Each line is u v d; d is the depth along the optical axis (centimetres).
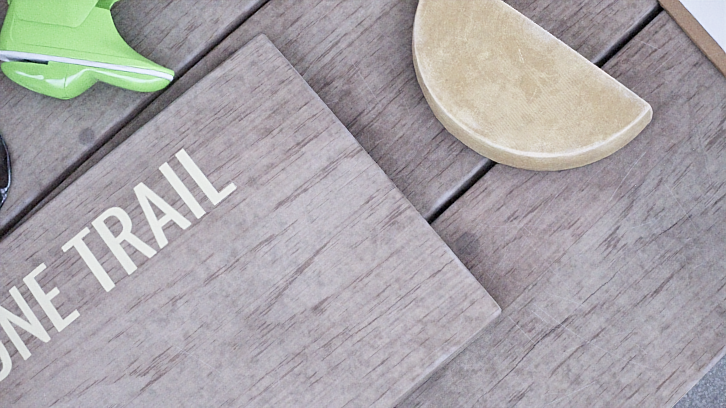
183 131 62.0
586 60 59.3
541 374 58.1
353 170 60.3
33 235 61.3
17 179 64.3
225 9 65.8
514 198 60.8
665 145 60.7
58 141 64.7
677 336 57.9
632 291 58.8
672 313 58.2
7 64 64.1
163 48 65.5
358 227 59.4
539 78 59.3
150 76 62.8
